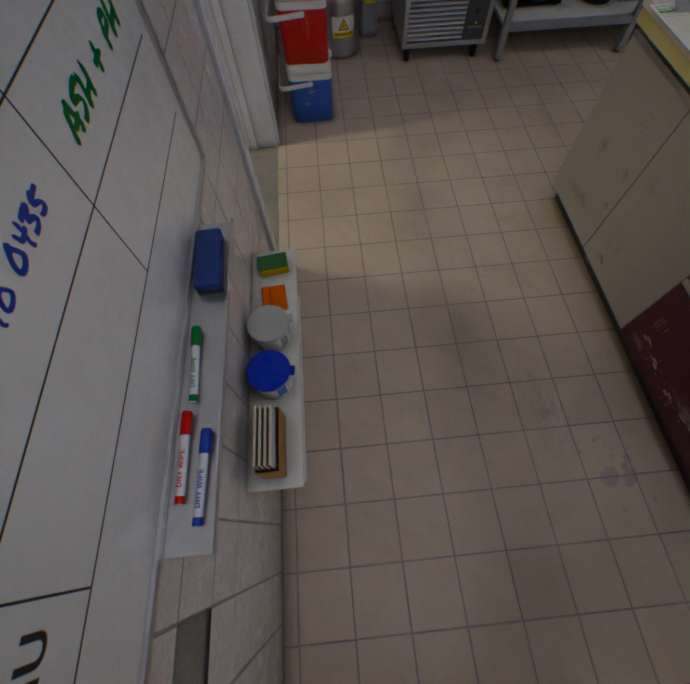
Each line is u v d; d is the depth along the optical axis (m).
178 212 0.693
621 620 1.274
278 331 1.101
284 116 2.490
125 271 0.500
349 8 2.525
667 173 1.345
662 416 1.463
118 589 0.427
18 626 0.301
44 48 0.389
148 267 0.562
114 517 0.431
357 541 1.391
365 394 1.639
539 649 1.243
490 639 1.257
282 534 1.404
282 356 1.066
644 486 1.457
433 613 1.291
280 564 1.334
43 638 0.322
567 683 1.204
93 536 0.394
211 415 0.603
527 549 1.370
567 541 1.379
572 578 1.329
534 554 1.363
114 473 0.438
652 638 1.251
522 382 1.651
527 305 1.822
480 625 1.275
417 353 1.721
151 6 0.687
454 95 2.558
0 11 0.338
